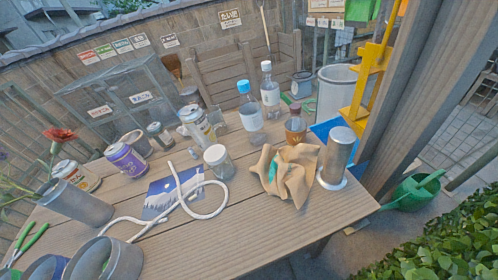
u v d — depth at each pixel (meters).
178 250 0.312
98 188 0.482
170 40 2.056
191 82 2.483
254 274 0.849
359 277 0.500
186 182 0.439
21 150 1.183
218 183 0.410
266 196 0.368
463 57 0.251
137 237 0.340
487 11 0.199
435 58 0.293
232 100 2.185
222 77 1.942
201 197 0.395
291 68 2.168
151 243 0.330
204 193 0.403
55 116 1.562
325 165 0.333
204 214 0.361
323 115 1.724
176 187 0.432
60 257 0.264
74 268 0.253
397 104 0.409
